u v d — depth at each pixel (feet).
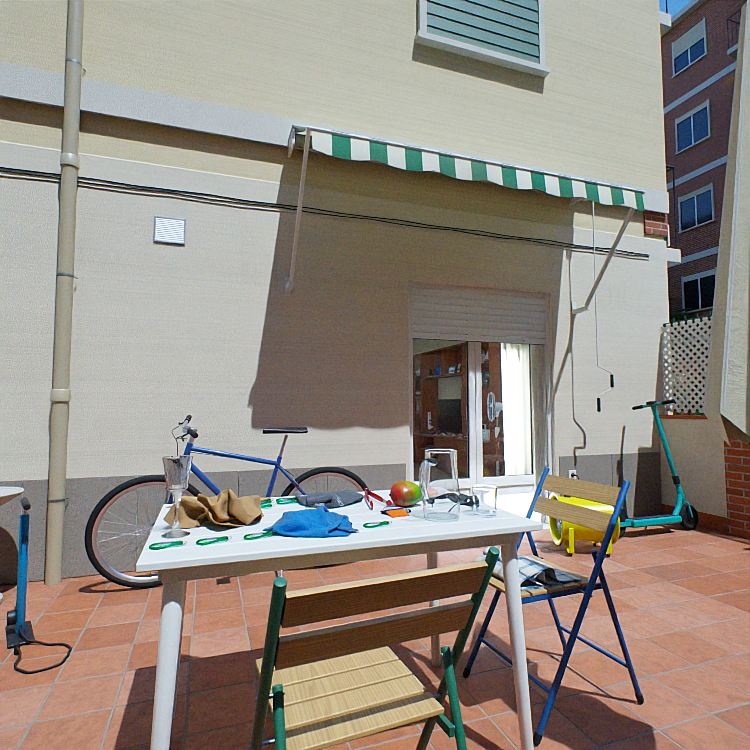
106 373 10.367
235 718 5.457
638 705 5.684
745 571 10.245
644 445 15.278
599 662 6.633
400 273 12.811
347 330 12.227
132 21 10.899
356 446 12.126
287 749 2.874
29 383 9.890
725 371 3.995
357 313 12.343
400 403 12.591
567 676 6.287
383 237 12.709
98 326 10.369
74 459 10.075
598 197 11.778
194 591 9.200
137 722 5.388
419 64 13.304
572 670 6.430
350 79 12.591
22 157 10.085
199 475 9.514
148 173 10.883
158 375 10.705
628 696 5.860
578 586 5.518
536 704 5.710
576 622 5.294
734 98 4.437
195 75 11.289
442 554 11.448
